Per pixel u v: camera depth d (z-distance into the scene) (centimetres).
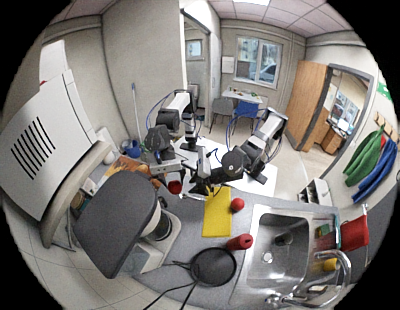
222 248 36.3
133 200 21.2
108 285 12.3
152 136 31.1
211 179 35.6
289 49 132.8
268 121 36.9
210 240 40.7
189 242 40.3
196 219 47.6
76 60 53.4
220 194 55.9
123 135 196.5
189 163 79.5
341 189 63.2
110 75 118.2
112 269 10.3
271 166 75.2
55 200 13.6
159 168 31.2
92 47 62.8
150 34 69.7
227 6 76.5
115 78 121.2
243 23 129.7
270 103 259.5
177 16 51.7
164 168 31.5
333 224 30.3
